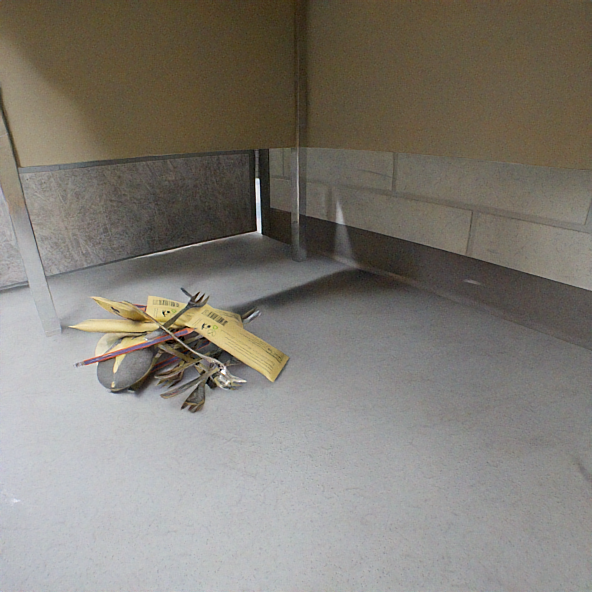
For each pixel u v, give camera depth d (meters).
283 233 1.166
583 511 0.309
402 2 0.589
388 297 0.778
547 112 0.477
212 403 0.469
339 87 0.750
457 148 0.597
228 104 0.722
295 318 0.692
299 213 0.933
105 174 0.871
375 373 0.530
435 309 0.723
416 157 0.747
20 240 0.539
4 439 0.390
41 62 0.495
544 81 0.468
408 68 0.620
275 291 0.809
